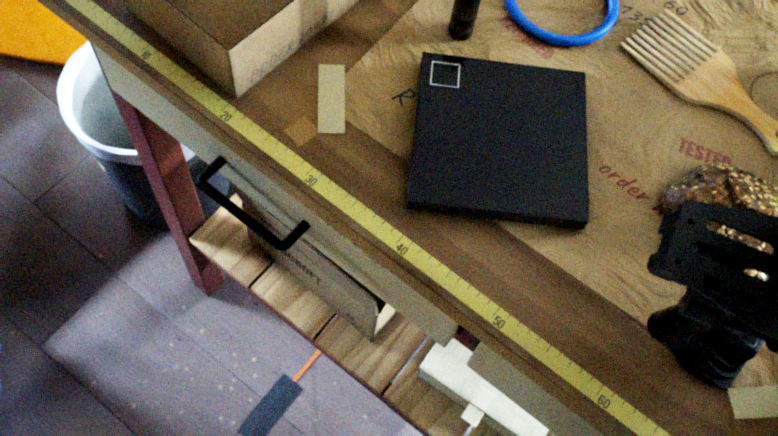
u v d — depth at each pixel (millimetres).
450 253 620
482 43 720
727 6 768
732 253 411
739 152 688
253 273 1202
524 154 647
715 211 415
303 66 692
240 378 1414
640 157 677
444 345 720
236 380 1412
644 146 683
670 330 536
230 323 1460
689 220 417
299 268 1146
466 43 719
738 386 589
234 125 657
